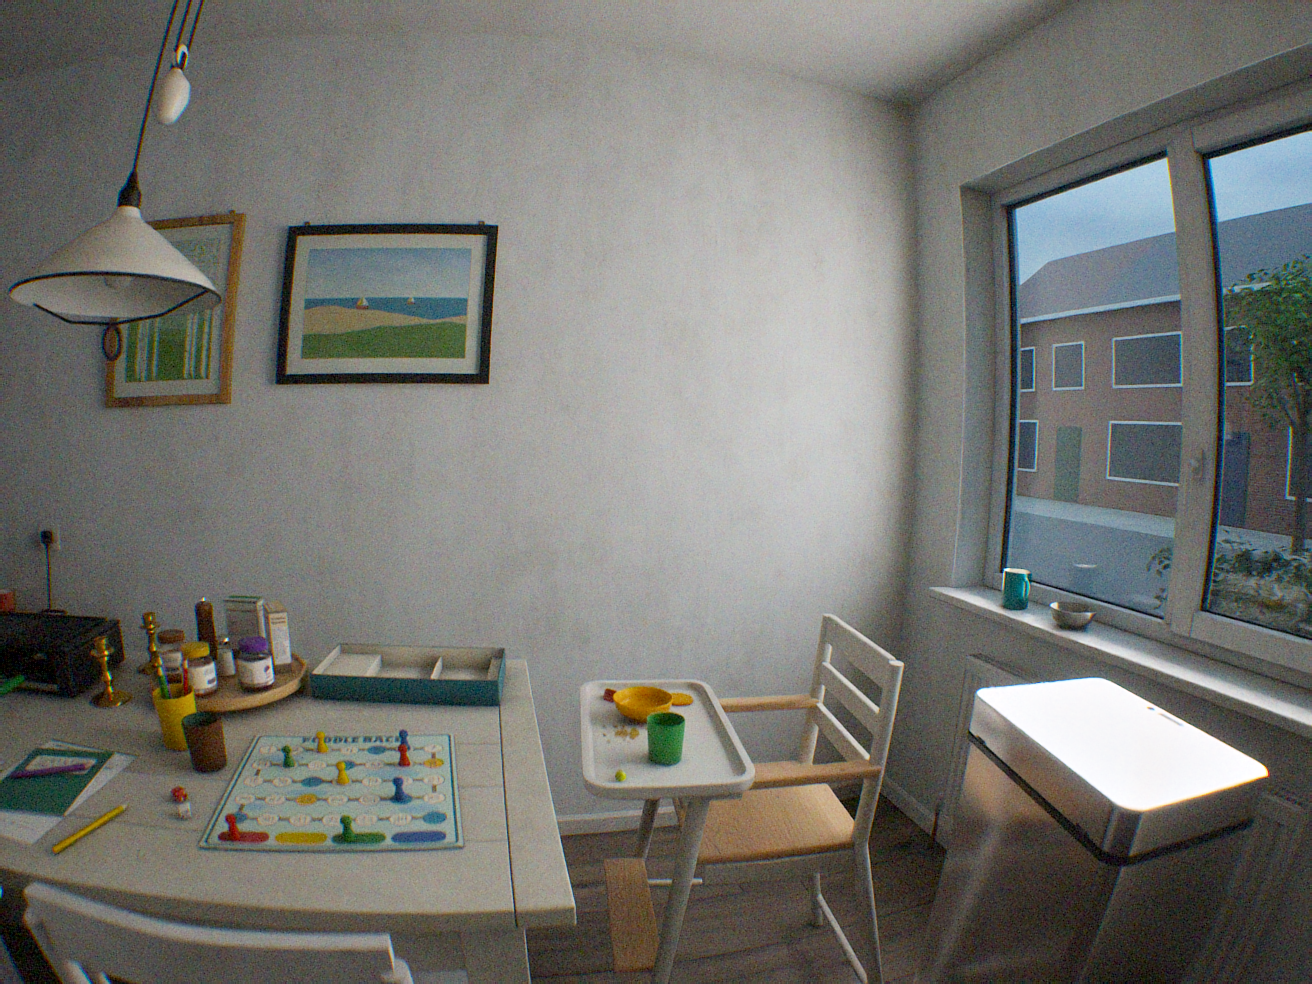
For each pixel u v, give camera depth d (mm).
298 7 1376
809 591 2152
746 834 1128
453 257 1743
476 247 1757
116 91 1365
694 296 1949
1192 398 1239
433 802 858
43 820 584
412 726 1110
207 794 768
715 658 2091
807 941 1504
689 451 1996
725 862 1064
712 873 1060
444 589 1849
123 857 576
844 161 2029
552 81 1756
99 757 773
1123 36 1144
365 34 1579
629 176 1855
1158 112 1154
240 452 1647
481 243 1759
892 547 2220
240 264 1582
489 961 684
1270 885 791
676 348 1952
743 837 1117
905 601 2260
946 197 1947
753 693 2140
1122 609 1485
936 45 1633
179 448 1591
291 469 1695
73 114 1328
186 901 545
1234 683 1031
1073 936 658
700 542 2036
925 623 2140
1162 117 1170
